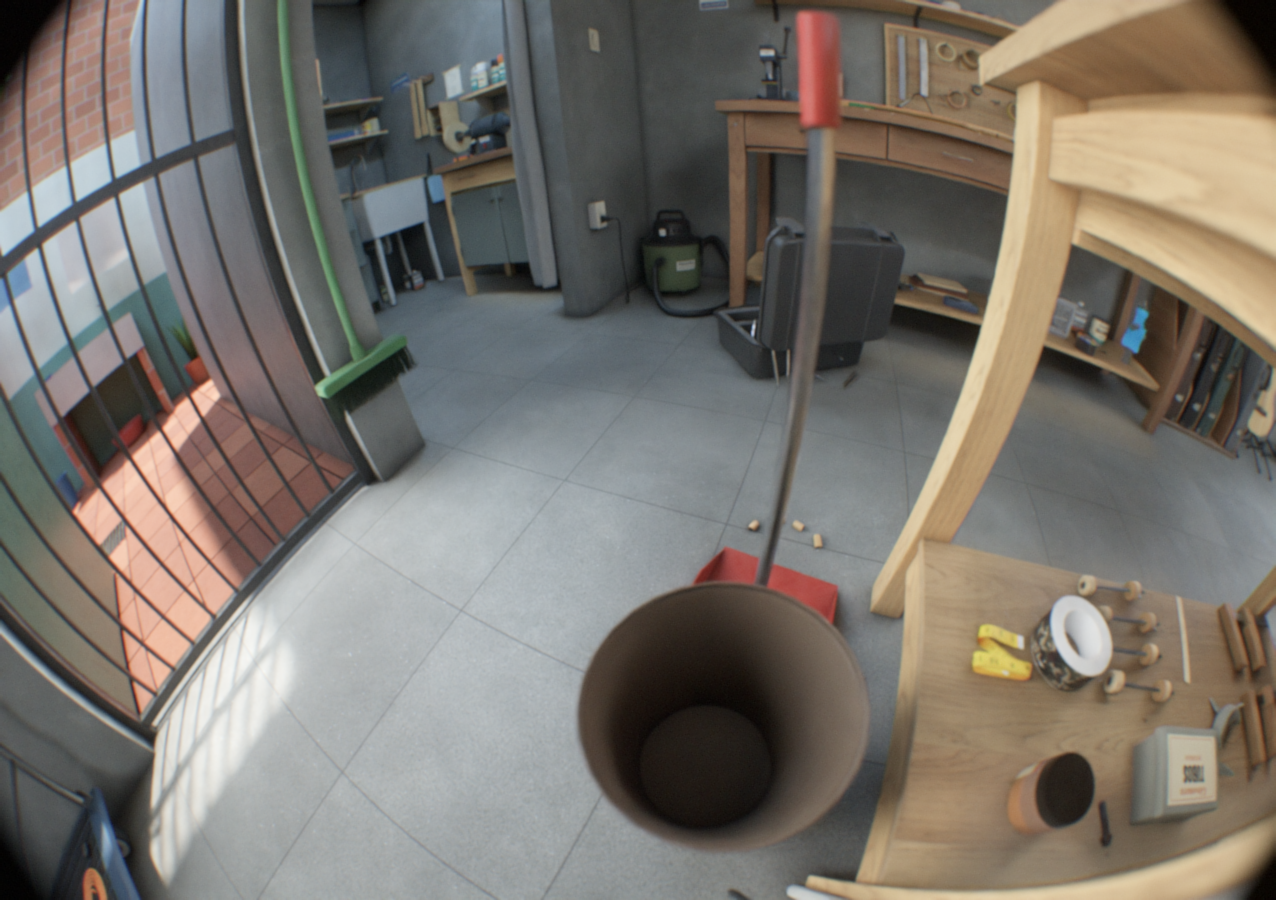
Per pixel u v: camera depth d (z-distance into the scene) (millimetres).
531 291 2308
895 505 866
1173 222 87
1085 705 275
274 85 408
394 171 2496
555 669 653
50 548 221
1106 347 1145
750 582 754
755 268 1677
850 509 872
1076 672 281
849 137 1036
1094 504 757
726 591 404
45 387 198
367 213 2109
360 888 324
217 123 453
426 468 1097
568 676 642
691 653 476
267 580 795
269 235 603
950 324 1700
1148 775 144
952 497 471
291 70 397
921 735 327
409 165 2420
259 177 512
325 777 462
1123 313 1106
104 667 372
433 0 1428
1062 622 332
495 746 546
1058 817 163
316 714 553
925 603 450
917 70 1054
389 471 1075
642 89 1647
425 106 2044
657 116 1730
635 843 430
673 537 859
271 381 729
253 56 320
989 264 1482
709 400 1243
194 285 1100
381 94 2035
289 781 438
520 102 1231
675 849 420
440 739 549
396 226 2348
